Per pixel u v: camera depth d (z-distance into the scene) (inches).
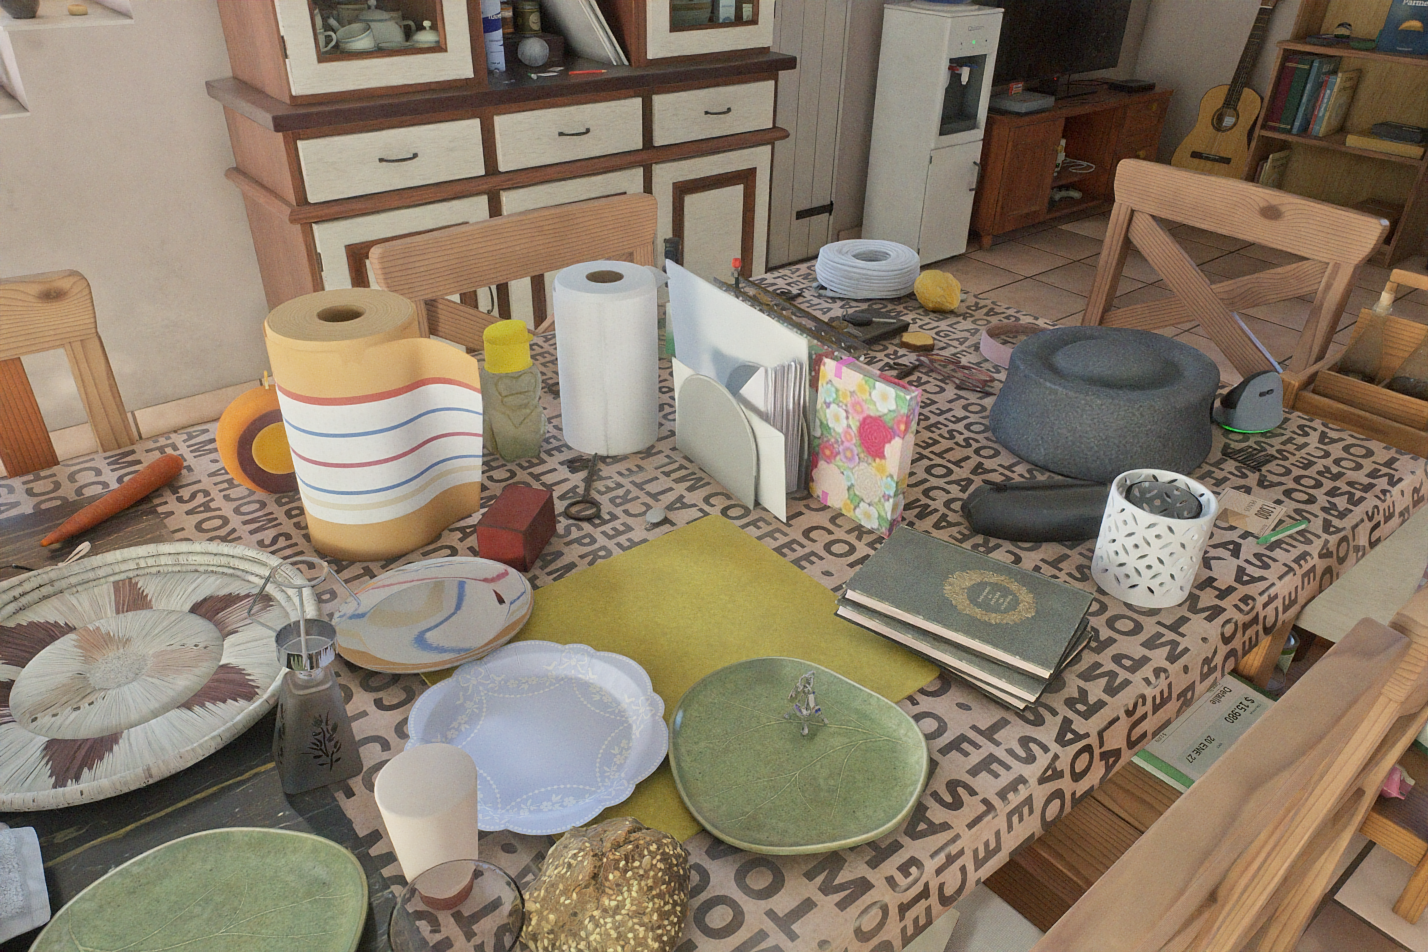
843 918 26.15
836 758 30.32
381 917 25.85
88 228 96.71
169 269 102.82
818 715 31.21
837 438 41.33
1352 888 63.10
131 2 91.34
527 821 27.91
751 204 124.97
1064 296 151.04
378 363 35.23
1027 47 164.23
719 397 42.50
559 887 25.30
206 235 103.69
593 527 41.42
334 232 93.39
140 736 30.35
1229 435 49.59
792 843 27.46
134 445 46.10
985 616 33.99
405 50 91.84
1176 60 193.54
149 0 92.14
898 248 66.24
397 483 37.83
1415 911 60.45
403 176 95.32
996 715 32.66
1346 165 176.15
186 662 33.27
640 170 112.31
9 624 34.52
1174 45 192.94
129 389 105.26
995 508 41.24
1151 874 20.64
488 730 31.43
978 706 33.01
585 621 36.09
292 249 96.13
